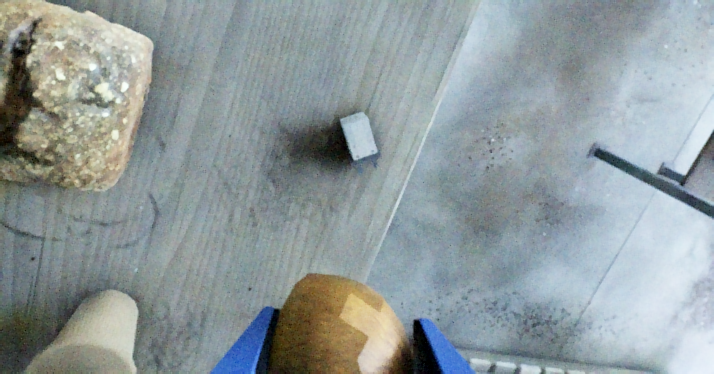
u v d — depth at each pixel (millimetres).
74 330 390
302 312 115
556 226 1665
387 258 1584
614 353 1970
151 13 372
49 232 422
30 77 293
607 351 1957
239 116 415
